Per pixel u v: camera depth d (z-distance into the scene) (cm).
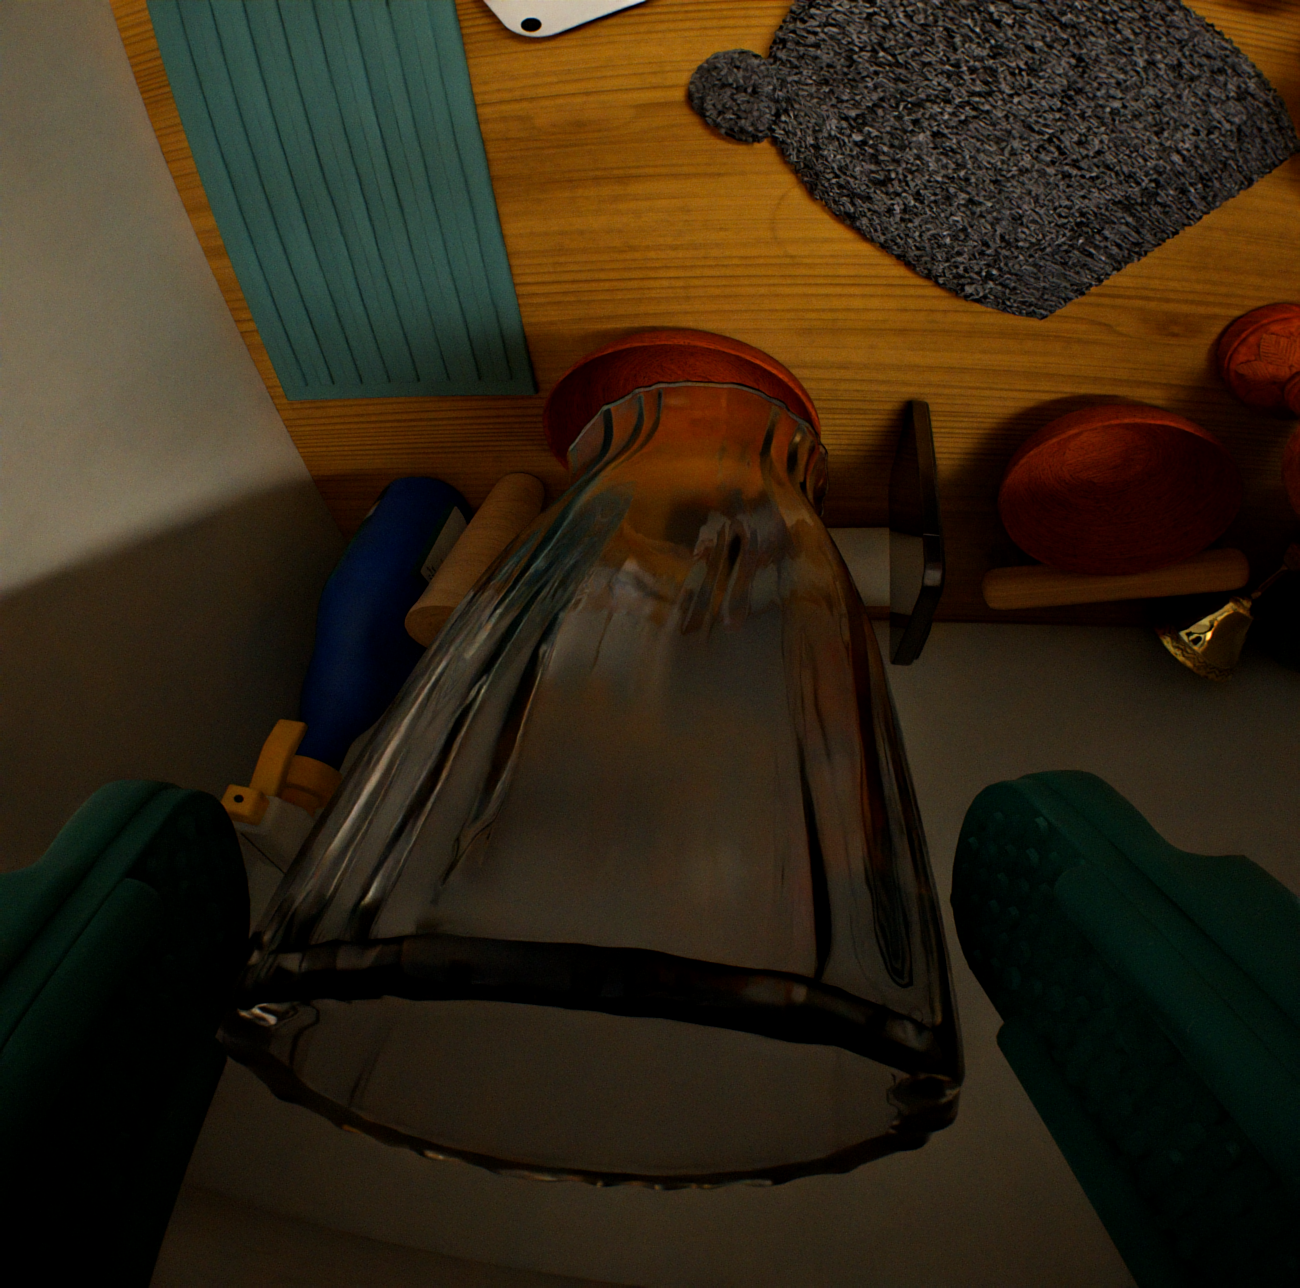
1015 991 8.1
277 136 35.7
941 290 39.7
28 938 5.4
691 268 40.8
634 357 43.9
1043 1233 29.8
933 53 27.8
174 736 44.1
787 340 43.5
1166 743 50.3
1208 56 25.4
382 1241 32.3
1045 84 27.9
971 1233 30.6
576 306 43.5
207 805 8.6
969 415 45.6
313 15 30.0
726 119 32.7
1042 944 7.8
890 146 31.8
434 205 38.7
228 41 31.3
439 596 44.6
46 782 34.9
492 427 50.9
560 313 43.9
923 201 34.0
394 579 48.6
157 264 39.2
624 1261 31.5
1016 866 8.5
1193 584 46.9
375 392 49.2
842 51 28.7
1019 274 36.3
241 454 48.8
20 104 27.2
